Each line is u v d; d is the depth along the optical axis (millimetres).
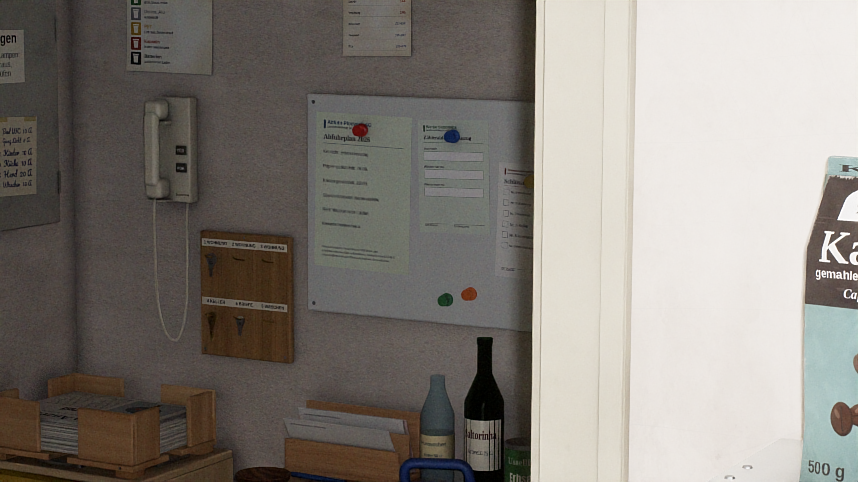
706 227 1299
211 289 3972
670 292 1317
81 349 4173
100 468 3832
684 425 1322
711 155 1292
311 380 3898
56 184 3911
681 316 1315
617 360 1323
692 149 1298
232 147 3929
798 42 1255
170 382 4068
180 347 4046
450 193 3685
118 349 4125
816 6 1247
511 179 3620
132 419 3727
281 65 3852
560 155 1332
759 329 1289
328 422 3809
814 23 1249
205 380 4024
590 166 1322
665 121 1305
